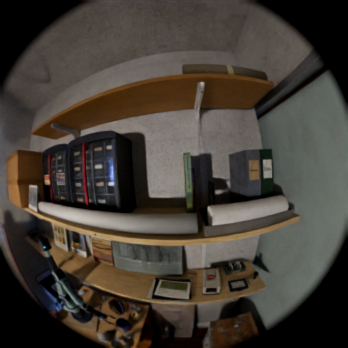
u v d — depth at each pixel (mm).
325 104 133
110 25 290
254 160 361
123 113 536
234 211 281
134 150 601
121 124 610
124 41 434
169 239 284
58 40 220
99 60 532
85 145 434
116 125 613
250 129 532
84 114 457
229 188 548
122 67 615
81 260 554
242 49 417
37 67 297
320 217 188
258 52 313
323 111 153
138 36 417
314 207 228
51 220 339
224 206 302
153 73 589
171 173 580
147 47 517
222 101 469
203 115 561
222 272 485
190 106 527
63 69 466
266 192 356
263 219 260
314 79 134
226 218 276
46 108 720
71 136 658
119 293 364
